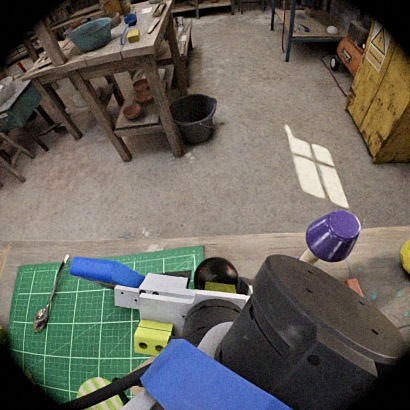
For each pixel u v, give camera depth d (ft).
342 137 5.074
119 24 3.855
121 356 0.935
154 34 3.257
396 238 1.053
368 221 3.956
